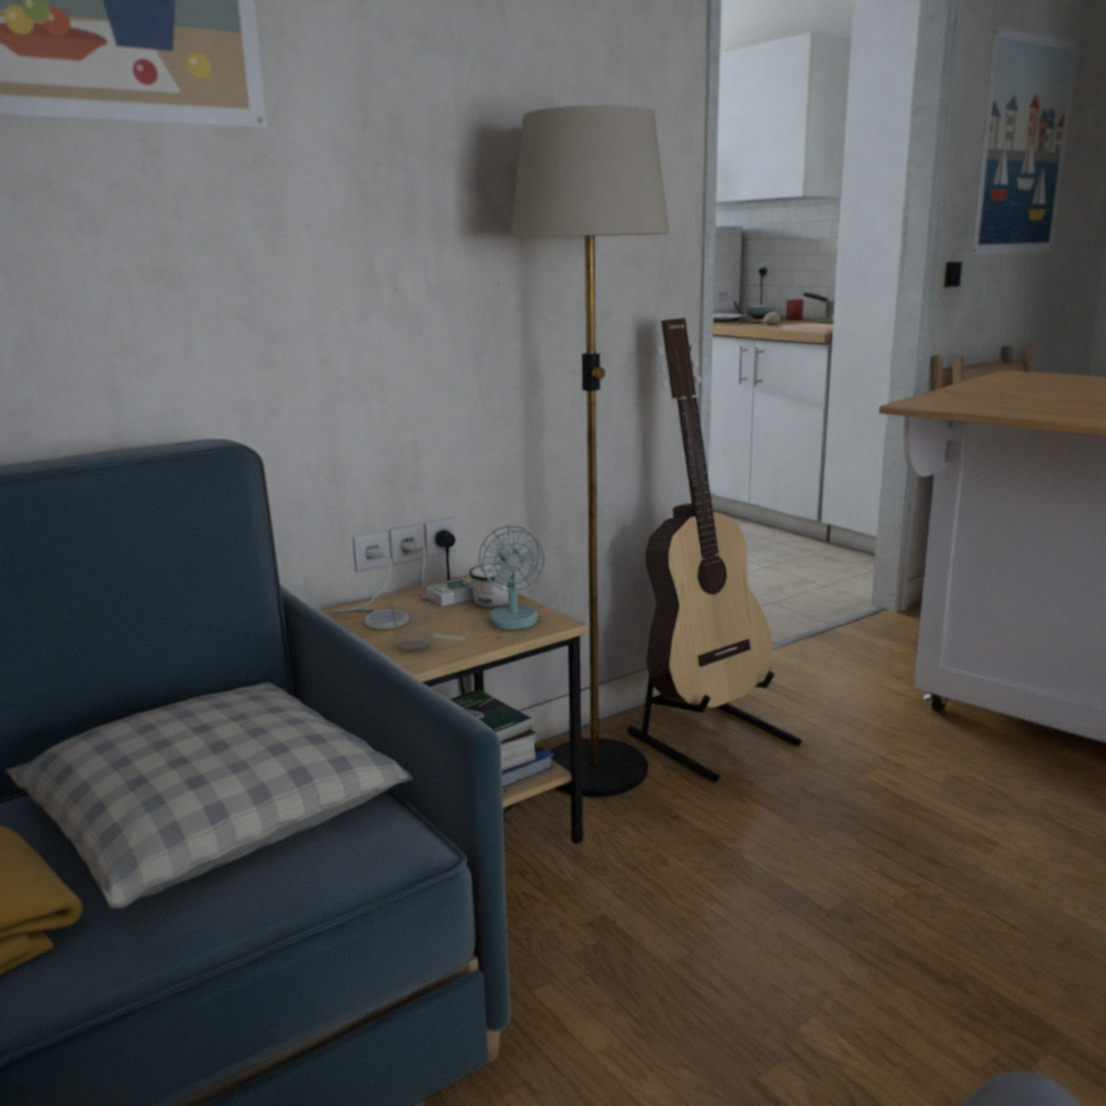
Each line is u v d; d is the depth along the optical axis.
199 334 1.912
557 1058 1.620
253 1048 1.265
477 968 1.515
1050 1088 0.515
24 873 1.282
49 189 1.711
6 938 1.209
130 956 1.233
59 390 1.793
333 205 2.006
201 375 1.932
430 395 2.235
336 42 1.935
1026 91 3.250
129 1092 1.178
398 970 1.370
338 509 2.168
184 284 1.875
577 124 1.928
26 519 1.602
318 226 1.998
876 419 3.929
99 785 1.399
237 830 1.349
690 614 2.484
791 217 4.807
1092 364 3.888
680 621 2.465
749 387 4.449
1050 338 3.688
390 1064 1.411
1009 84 3.190
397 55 2.011
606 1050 1.634
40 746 1.671
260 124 1.886
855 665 3.081
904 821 2.254
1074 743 2.580
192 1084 1.227
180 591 1.765
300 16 1.885
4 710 1.630
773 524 4.581
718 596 2.537
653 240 2.500
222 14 1.804
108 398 1.844
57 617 1.654
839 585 3.793
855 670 3.045
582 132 1.929
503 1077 1.586
